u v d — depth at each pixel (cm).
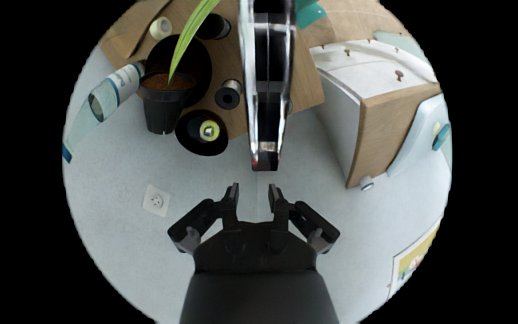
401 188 28.6
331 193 53.8
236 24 13.6
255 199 72.2
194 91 23.7
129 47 8.5
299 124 92.4
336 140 52.3
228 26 13.0
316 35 52.4
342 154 48.4
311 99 27.6
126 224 12.9
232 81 23.3
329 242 6.5
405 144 18.8
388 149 24.2
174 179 31.8
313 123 85.5
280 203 11.3
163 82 14.9
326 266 33.0
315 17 38.6
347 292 16.4
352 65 25.8
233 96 22.0
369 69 20.2
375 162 30.1
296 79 23.7
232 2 8.9
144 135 25.0
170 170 31.4
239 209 55.7
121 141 17.5
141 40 9.3
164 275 13.5
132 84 12.6
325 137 73.6
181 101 17.2
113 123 14.9
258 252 6.0
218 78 23.5
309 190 61.5
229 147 65.6
